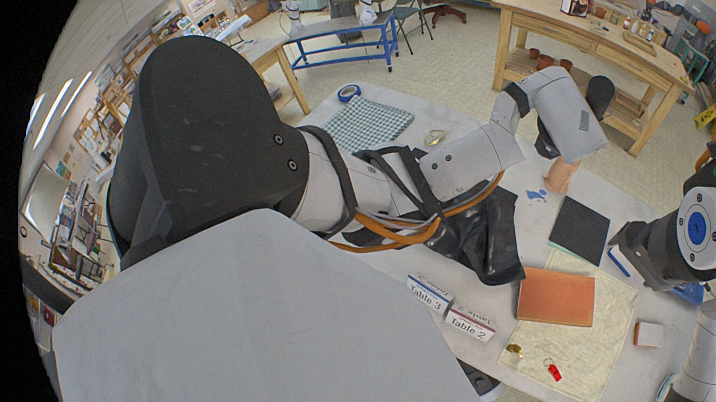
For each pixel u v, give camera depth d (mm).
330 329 51
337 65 2547
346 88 1073
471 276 688
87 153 1653
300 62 2713
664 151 1853
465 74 2308
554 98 269
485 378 992
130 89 2302
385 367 55
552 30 1416
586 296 617
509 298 656
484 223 710
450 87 2205
